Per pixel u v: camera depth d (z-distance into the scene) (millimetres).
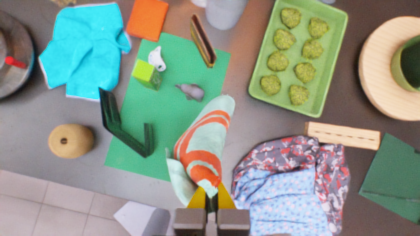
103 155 510
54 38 493
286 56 540
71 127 446
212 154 171
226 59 546
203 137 201
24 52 470
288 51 565
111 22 516
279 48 556
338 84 579
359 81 586
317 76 571
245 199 502
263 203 508
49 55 486
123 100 519
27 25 502
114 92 517
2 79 463
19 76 467
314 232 536
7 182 1284
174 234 104
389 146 584
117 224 1341
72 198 1319
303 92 540
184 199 152
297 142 531
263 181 527
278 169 537
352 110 581
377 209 578
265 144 530
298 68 544
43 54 490
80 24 495
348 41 586
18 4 502
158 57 489
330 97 575
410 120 598
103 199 1338
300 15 547
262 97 519
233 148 543
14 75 466
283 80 561
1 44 464
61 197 1313
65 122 504
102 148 510
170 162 183
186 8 543
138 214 1344
